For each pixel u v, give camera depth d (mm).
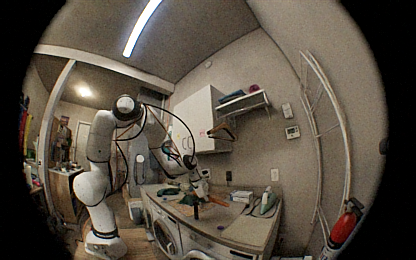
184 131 1276
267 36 959
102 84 1913
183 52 1613
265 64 986
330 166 333
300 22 197
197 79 1848
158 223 747
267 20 603
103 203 207
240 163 1046
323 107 386
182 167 506
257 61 1064
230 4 761
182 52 1611
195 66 1973
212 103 1064
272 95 913
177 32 1208
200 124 1102
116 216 1252
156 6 705
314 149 565
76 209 611
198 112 1158
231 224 430
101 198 204
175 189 1090
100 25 608
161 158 523
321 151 512
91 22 449
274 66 906
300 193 559
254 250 213
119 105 303
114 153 3241
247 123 1074
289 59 736
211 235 369
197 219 539
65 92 1448
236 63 1289
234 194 830
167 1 682
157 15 862
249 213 536
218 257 326
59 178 479
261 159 902
